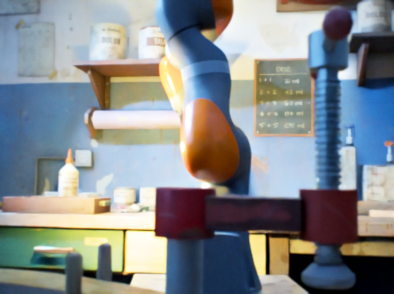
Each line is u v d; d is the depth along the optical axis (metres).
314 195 0.294
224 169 1.325
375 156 2.582
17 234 1.986
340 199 0.290
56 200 1.994
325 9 2.651
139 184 2.754
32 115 2.872
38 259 1.966
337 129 0.304
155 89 2.776
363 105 2.607
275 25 2.701
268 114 2.668
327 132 0.303
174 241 0.308
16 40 2.917
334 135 0.302
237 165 1.356
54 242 1.961
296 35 2.681
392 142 2.335
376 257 2.548
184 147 1.335
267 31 2.705
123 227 1.910
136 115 2.633
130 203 2.601
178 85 1.801
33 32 2.900
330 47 0.289
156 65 2.526
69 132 2.833
